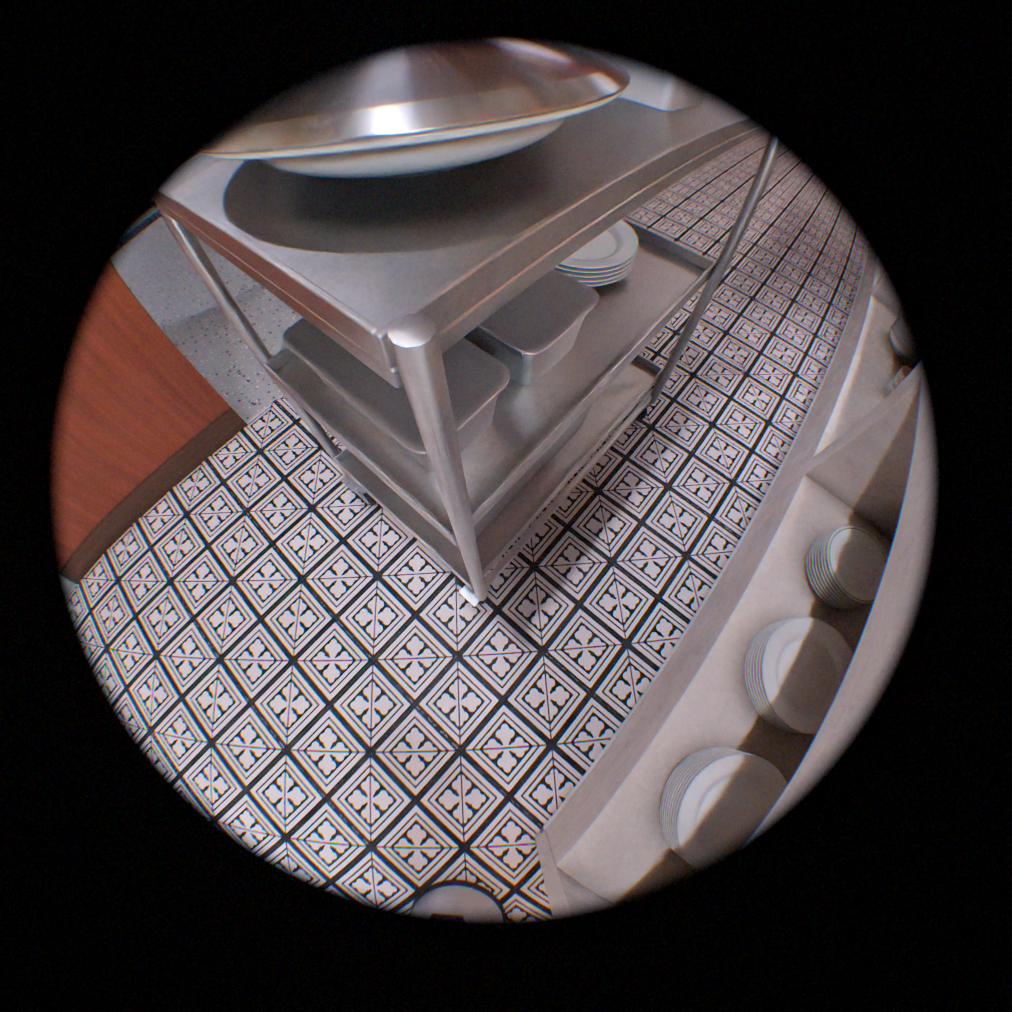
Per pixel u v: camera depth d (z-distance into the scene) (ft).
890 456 2.093
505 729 2.861
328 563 3.468
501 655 3.107
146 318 2.747
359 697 2.970
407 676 3.043
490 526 2.844
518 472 1.781
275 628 3.210
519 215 0.933
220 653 3.106
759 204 6.308
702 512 3.627
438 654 3.117
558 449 3.030
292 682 3.015
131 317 2.637
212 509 3.721
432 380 0.684
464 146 0.818
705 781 1.655
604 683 2.994
